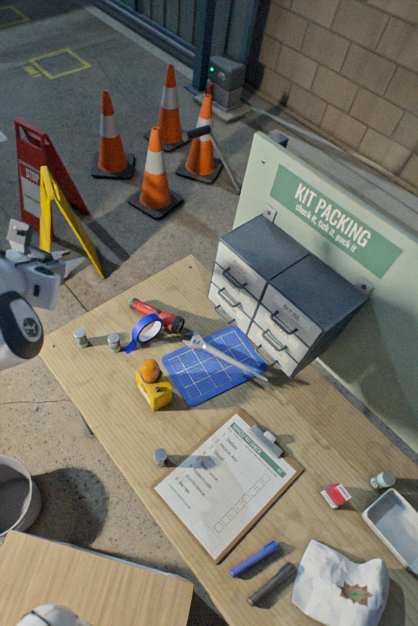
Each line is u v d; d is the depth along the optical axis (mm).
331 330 742
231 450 962
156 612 843
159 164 2320
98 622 830
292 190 756
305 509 903
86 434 1792
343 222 703
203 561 842
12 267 598
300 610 804
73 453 1746
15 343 561
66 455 1740
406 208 2671
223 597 811
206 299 1201
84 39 3750
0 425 1798
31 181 2186
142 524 1610
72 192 2376
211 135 1462
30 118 3047
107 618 834
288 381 1069
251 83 3405
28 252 646
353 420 1019
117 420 995
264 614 798
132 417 1000
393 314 725
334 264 773
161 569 1531
